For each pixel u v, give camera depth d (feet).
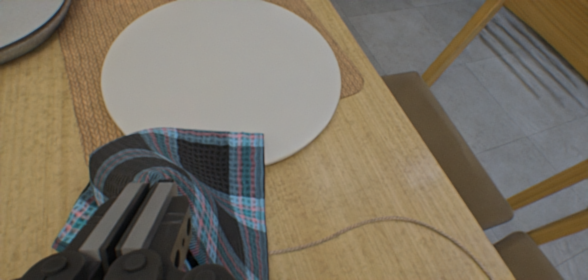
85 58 1.185
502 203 2.184
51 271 0.243
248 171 0.976
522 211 3.843
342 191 1.052
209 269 0.259
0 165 0.938
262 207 0.950
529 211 3.857
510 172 4.135
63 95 1.096
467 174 2.273
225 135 1.002
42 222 0.871
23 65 1.139
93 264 0.278
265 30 1.353
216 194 0.884
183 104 1.088
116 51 1.169
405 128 1.236
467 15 5.983
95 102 1.089
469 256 0.994
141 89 1.097
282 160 1.082
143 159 0.609
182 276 0.271
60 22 1.213
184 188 0.483
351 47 1.448
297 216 0.984
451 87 4.848
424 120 2.492
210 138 0.988
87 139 1.012
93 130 1.032
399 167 1.135
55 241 0.829
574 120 4.845
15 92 1.076
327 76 1.255
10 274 0.797
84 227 0.321
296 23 1.403
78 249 0.293
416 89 2.666
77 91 1.103
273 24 1.381
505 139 4.433
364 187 1.071
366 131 1.201
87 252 0.277
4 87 1.080
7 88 1.080
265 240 0.878
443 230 1.028
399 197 1.070
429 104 2.593
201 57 1.217
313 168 1.083
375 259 0.947
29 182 0.924
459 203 1.091
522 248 2.025
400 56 5.068
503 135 4.469
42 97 1.080
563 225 1.963
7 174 0.927
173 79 1.140
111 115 1.023
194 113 1.075
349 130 1.192
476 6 6.200
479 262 0.976
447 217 1.056
